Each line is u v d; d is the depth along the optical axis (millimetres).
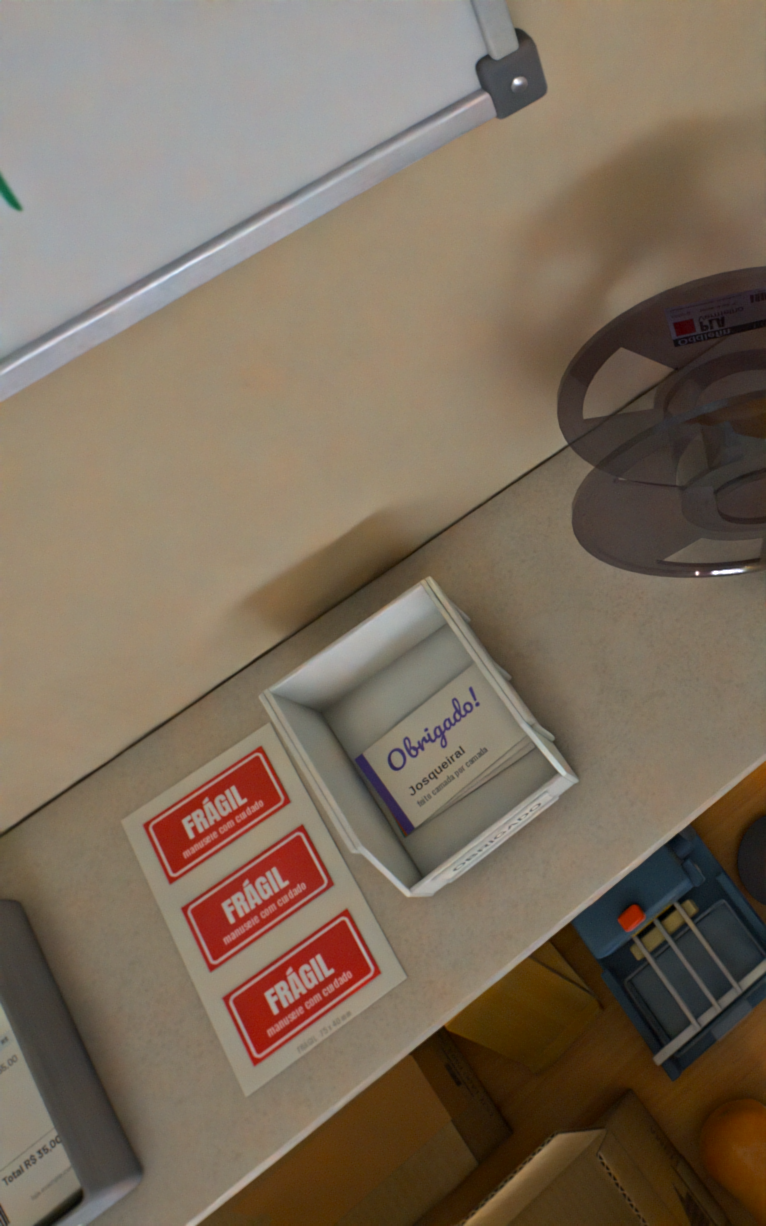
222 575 449
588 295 475
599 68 368
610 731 500
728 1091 763
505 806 481
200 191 289
